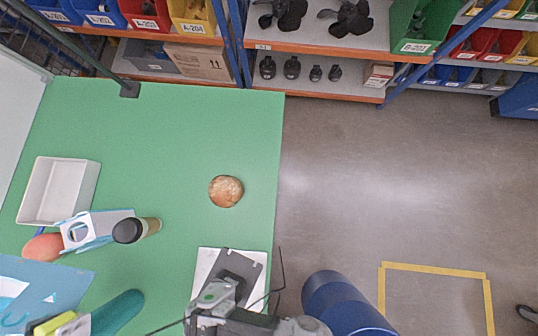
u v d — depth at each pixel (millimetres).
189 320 306
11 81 509
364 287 1267
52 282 288
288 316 1235
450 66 1353
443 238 1328
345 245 1320
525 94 1299
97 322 351
